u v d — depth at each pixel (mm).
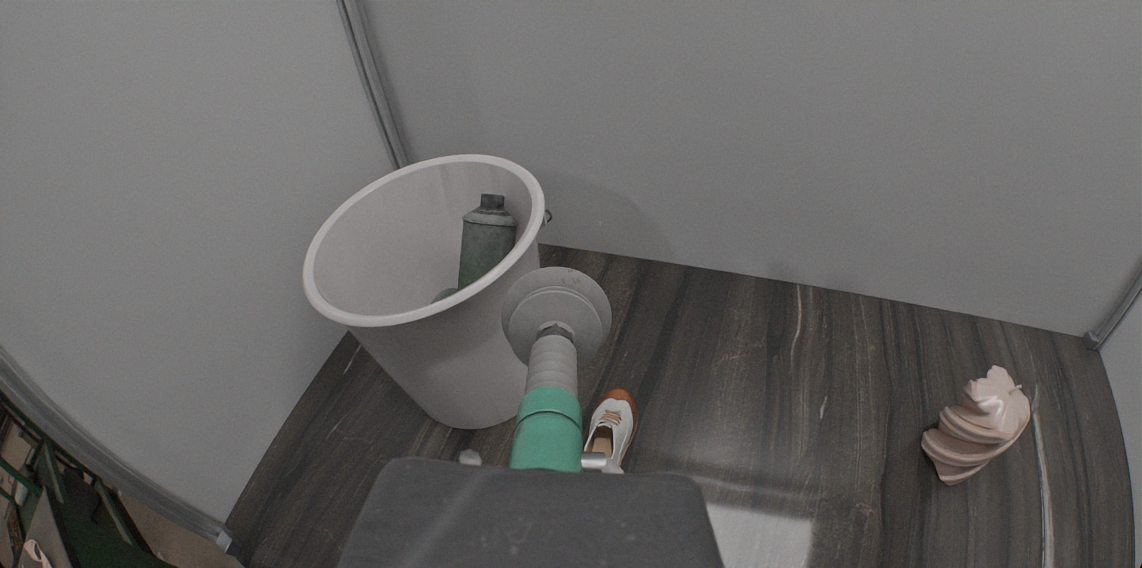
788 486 440
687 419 527
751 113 501
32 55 131
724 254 676
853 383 517
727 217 626
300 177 559
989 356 484
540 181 702
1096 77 208
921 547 336
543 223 442
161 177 345
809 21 391
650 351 610
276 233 535
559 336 147
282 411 572
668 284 696
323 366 653
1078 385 379
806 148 503
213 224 431
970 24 292
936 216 476
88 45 199
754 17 415
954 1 286
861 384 513
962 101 358
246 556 412
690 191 618
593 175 659
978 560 290
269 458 530
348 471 515
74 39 178
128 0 226
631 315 660
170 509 342
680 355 598
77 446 225
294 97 513
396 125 699
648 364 595
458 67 594
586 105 577
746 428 504
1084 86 230
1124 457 239
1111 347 356
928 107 388
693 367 581
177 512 352
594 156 634
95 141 247
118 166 285
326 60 548
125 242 310
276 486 496
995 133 356
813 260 618
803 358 561
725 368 572
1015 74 293
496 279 371
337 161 622
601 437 513
